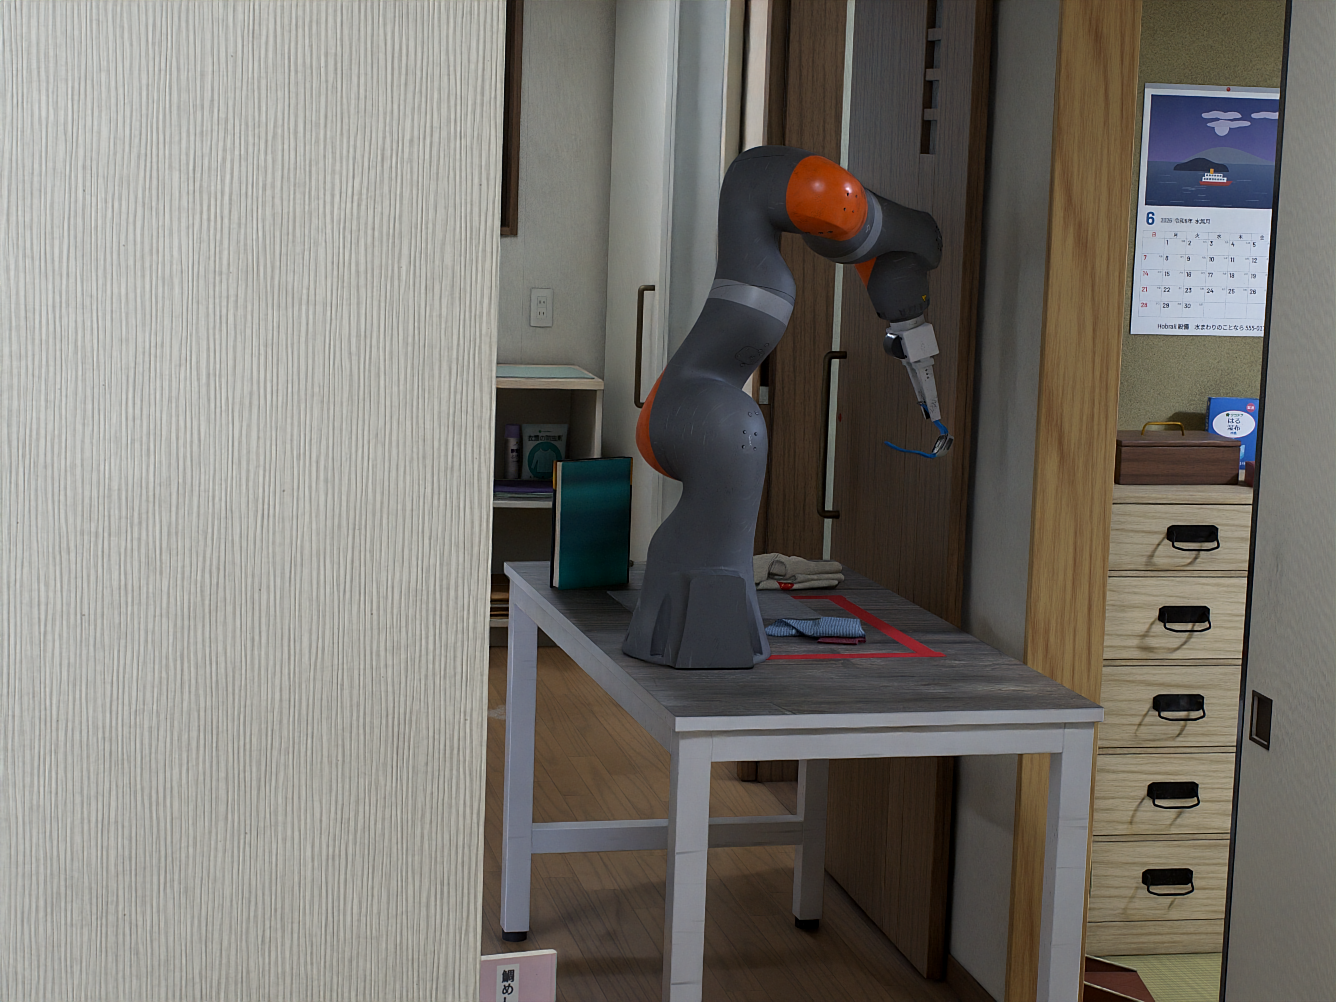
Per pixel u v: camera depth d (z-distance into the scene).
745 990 4.921
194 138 1.224
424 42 1.238
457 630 1.282
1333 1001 3.496
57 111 1.210
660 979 4.967
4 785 1.249
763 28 6.517
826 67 6.252
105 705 1.253
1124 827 5.170
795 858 5.324
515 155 8.247
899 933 5.165
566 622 4.551
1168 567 5.109
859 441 5.471
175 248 1.229
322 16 1.227
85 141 1.214
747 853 5.846
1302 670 3.595
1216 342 5.532
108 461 1.237
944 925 4.984
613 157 8.259
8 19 1.200
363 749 1.281
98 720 1.254
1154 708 5.145
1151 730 5.151
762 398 6.360
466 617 1.282
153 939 1.274
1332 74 3.518
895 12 5.236
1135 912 5.200
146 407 1.237
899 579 5.182
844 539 5.579
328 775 1.279
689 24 7.502
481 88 1.246
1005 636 4.697
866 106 5.436
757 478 4.181
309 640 1.268
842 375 5.604
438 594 1.277
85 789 1.257
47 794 1.254
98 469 1.237
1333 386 3.509
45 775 1.252
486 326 1.263
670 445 4.180
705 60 7.526
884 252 4.487
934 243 4.564
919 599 5.051
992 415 4.776
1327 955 3.514
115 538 1.243
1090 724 3.998
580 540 4.830
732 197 4.266
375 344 1.254
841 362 5.613
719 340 4.214
